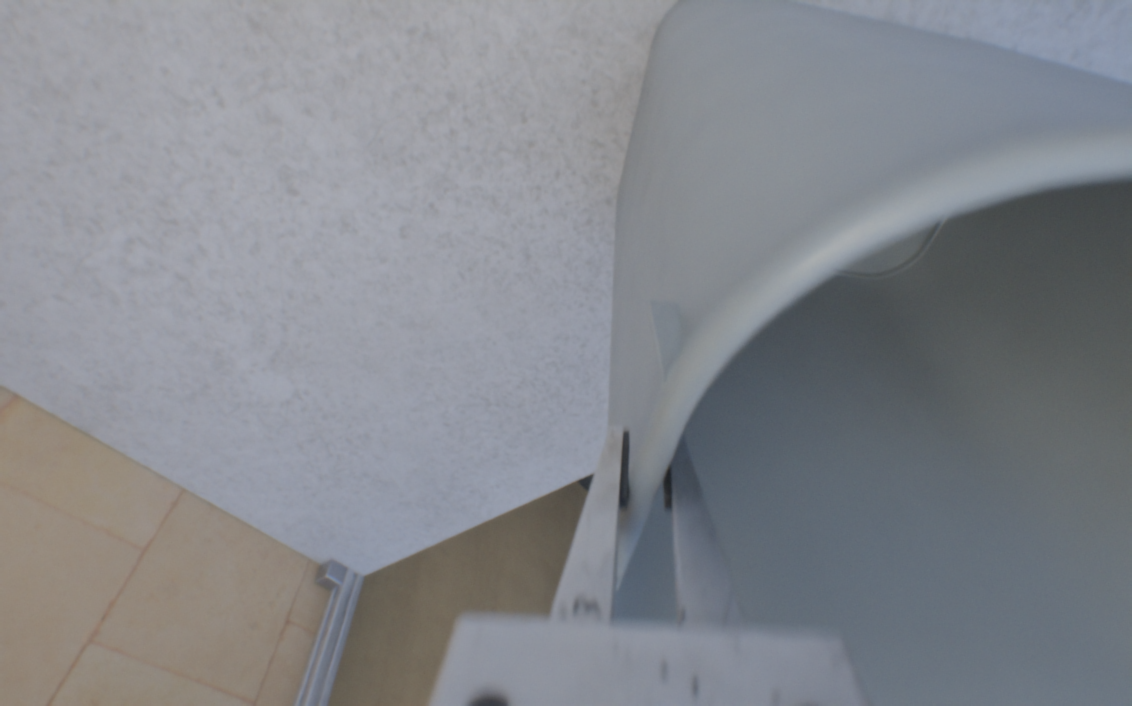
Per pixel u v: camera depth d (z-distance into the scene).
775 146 0.167
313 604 0.825
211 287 0.563
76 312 0.578
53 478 0.637
